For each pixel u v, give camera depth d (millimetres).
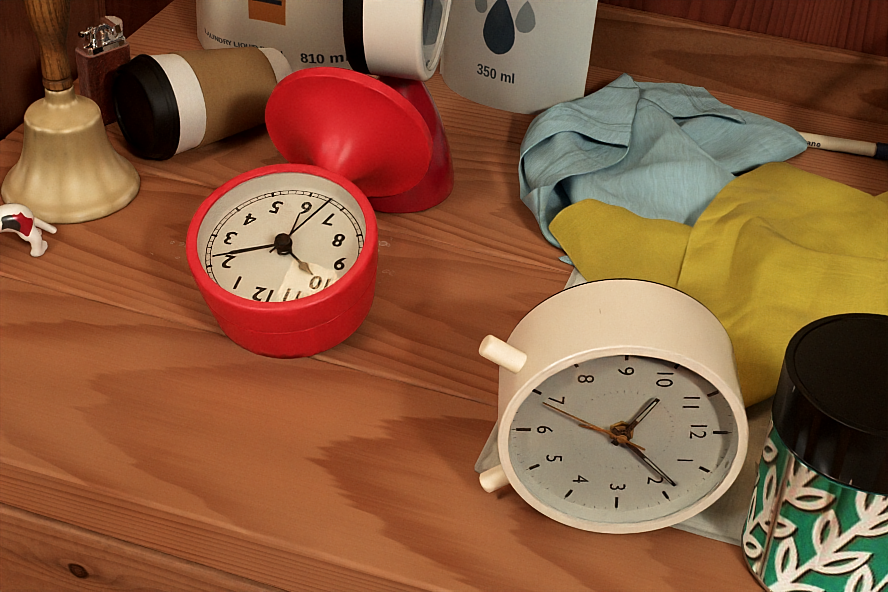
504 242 872
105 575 722
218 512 679
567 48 971
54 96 851
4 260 833
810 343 624
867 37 995
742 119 972
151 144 901
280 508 683
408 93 866
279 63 944
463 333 798
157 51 1049
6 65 1081
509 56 974
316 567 667
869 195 865
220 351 775
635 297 641
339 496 692
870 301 792
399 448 721
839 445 588
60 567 731
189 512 679
